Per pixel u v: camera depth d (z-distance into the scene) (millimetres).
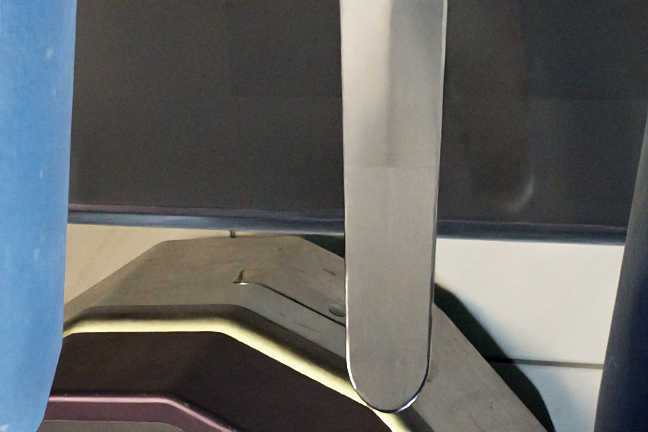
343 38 182
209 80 210
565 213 197
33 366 72
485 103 198
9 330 70
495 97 197
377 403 179
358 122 181
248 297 1037
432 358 1050
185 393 931
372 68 181
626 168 193
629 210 194
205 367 959
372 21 181
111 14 213
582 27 191
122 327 1033
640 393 70
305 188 209
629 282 71
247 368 970
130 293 1076
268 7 205
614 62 191
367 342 180
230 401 937
